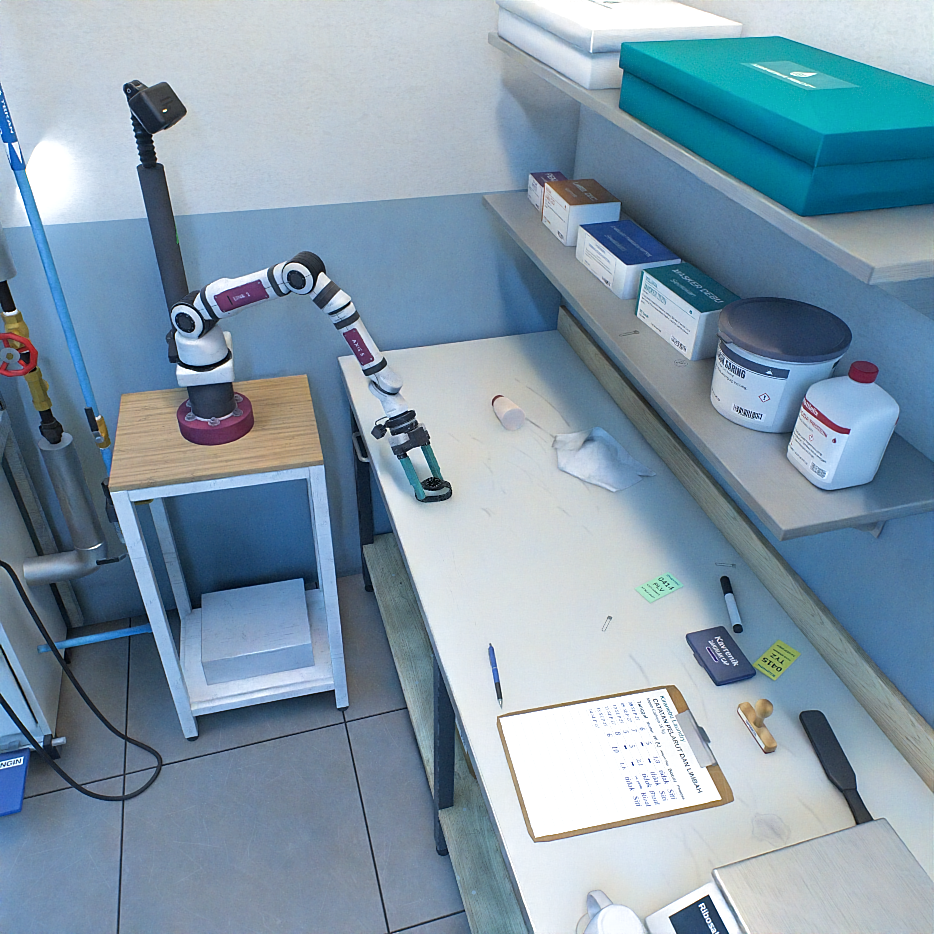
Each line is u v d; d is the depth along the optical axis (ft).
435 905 6.516
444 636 4.946
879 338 4.135
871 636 4.534
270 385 6.914
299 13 5.978
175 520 8.254
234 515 8.429
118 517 5.962
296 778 7.357
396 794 7.258
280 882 6.630
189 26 5.831
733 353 3.956
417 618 7.937
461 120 6.755
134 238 6.556
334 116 6.454
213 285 5.600
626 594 5.262
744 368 3.933
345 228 7.001
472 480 6.164
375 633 8.716
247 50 6.019
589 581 5.346
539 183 6.384
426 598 5.191
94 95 5.910
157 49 5.856
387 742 7.671
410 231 7.184
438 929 6.374
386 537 8.848
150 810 7.091
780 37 4.395
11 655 6.573
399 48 6.304
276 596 7.976
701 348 4.593
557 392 7.186
